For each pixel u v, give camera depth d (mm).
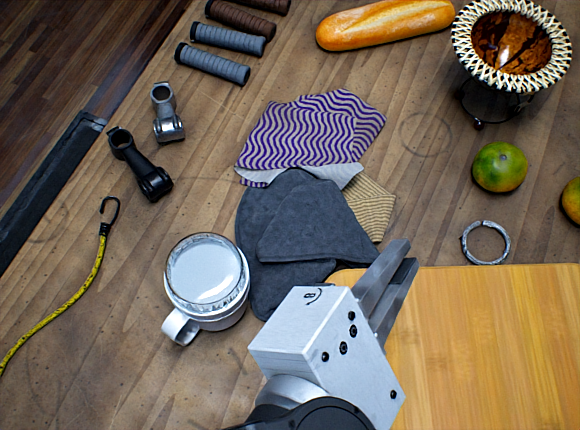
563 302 646
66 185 966
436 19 1067
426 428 591
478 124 1002
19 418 821
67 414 824
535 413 598
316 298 414
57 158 1961
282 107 1000
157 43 2162
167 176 923
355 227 911
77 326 874
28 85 2080
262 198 949
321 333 385
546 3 1136
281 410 375
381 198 943
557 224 950
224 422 823
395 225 946
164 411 827
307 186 908
